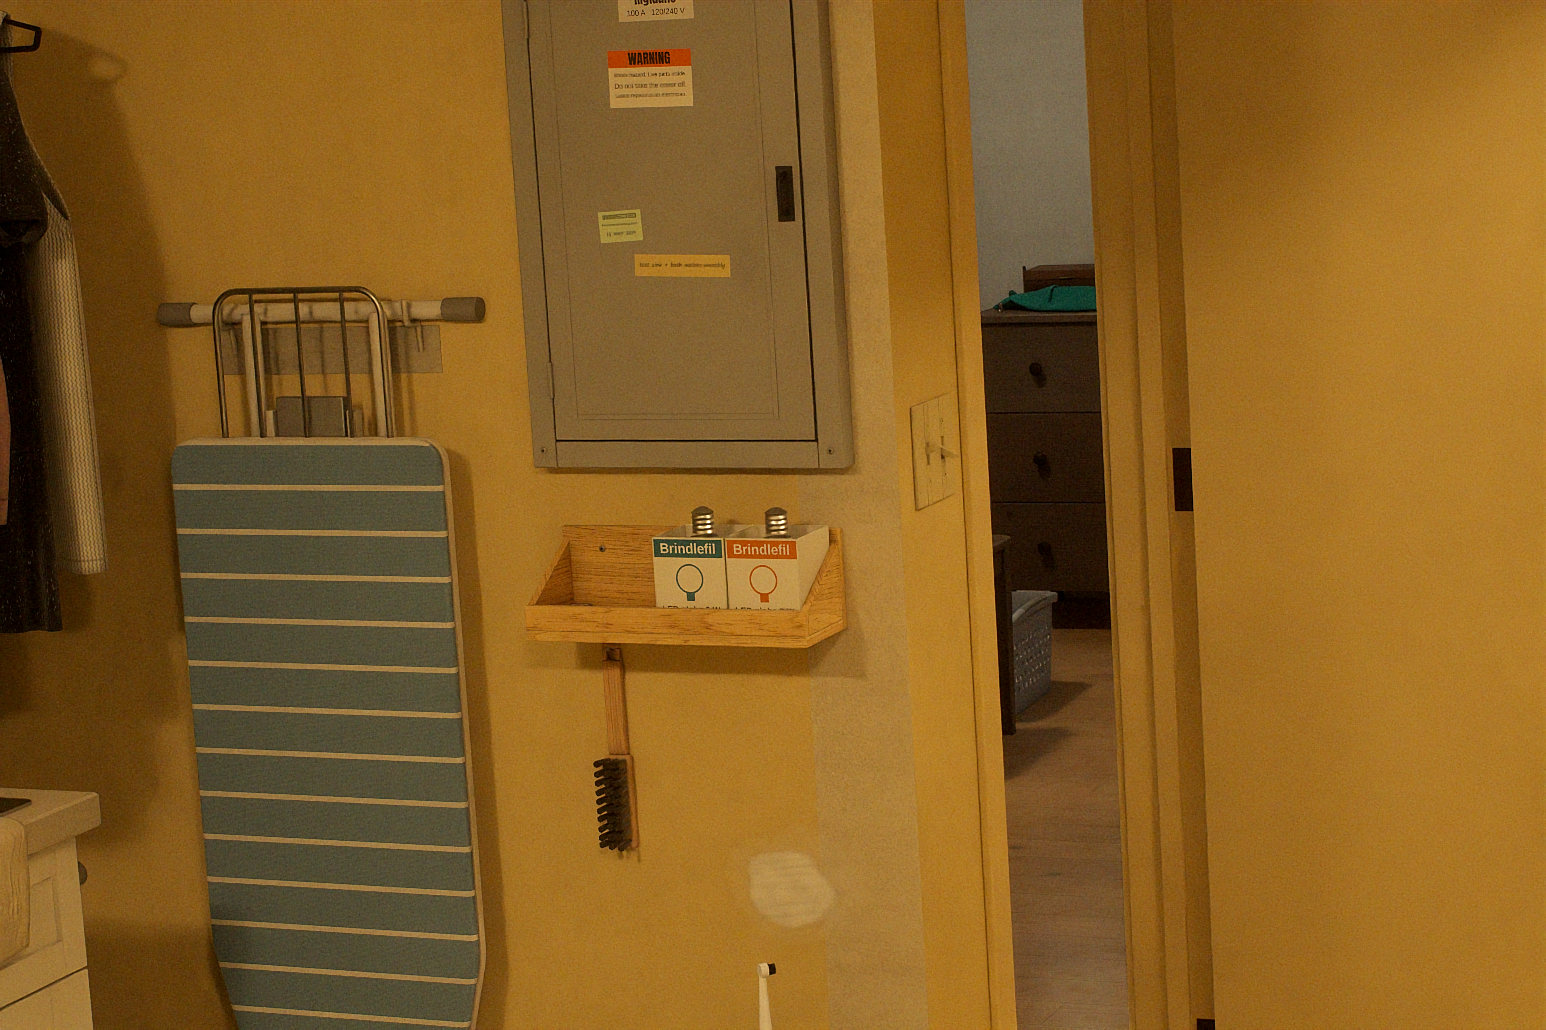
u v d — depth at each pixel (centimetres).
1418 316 467.4
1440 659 474.0
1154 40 479.1
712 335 390.0
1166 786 495.2
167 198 419.1
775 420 388.6
